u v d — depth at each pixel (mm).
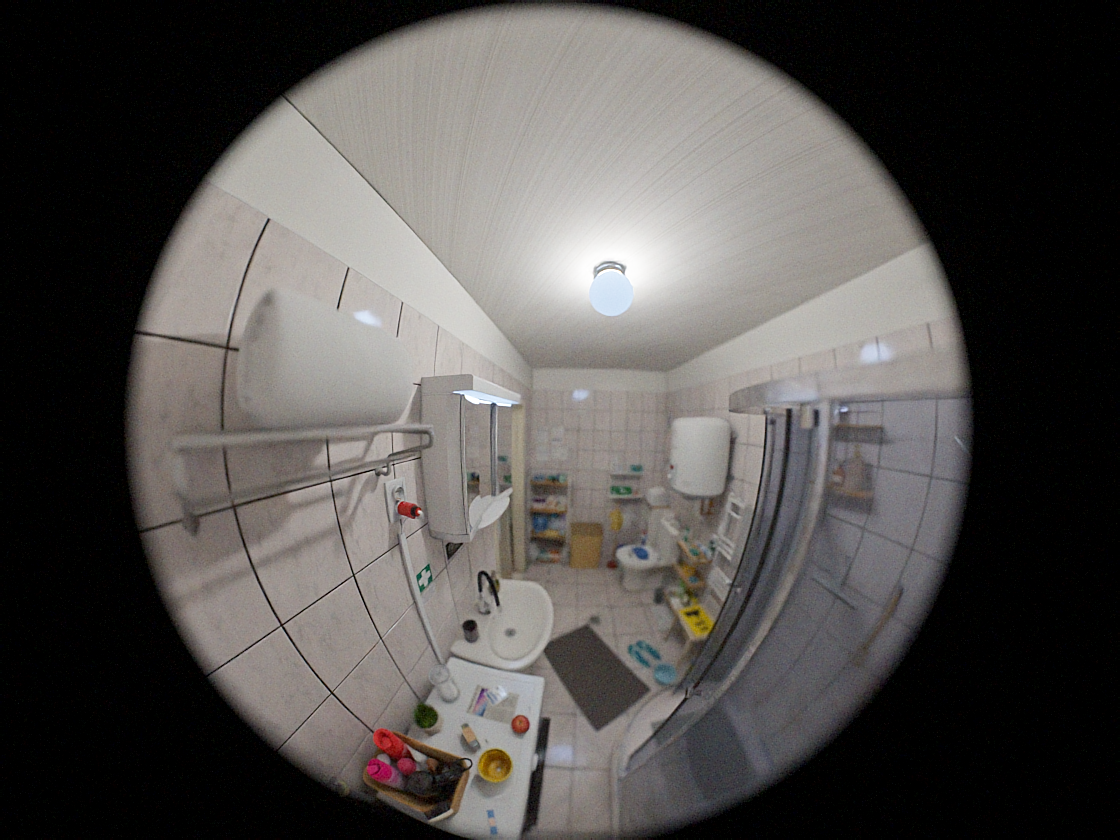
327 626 223
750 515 891
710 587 1189
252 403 123
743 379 1111
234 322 115
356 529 376
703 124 137
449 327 793
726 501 1240
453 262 665
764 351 900
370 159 195
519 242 591
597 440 2555
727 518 1131
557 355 2024
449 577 761
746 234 380
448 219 453
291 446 241
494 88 118
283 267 167
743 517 948
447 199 379
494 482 1059
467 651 646
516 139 236
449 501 648
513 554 2256
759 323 880
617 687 848
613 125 193
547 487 2652
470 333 984
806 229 248
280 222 124
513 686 491
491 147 250
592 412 2548
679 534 1722
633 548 2036
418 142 198
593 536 2274
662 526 1990
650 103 129
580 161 292
